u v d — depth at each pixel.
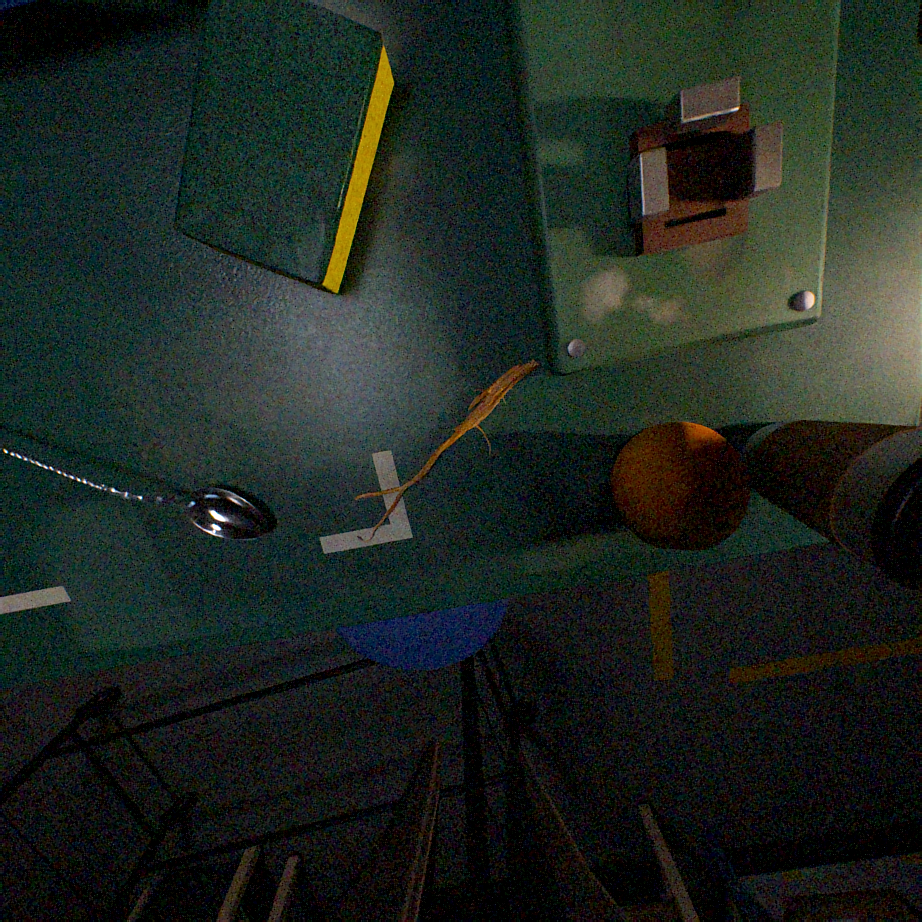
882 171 0.199
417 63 0.186
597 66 0.170
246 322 0.217
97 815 1.384
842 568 1.126
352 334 0.220
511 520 0.252
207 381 0.226
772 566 1.122
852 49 0.185
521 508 0.250
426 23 0.181
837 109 0.192
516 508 0.250
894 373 0.228
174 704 1.247
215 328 0.218
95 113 0.190
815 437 0.192
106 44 0.183
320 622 0.273
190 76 0.186
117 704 1.246
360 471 0.242
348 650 1.194
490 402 0.225
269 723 1.272
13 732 1.275
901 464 0.150
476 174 0.198
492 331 0.220
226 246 0.177
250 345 0.221
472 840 0.525
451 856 1.457
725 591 1.145
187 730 1.278
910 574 0.149
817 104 0.175
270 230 0.175
